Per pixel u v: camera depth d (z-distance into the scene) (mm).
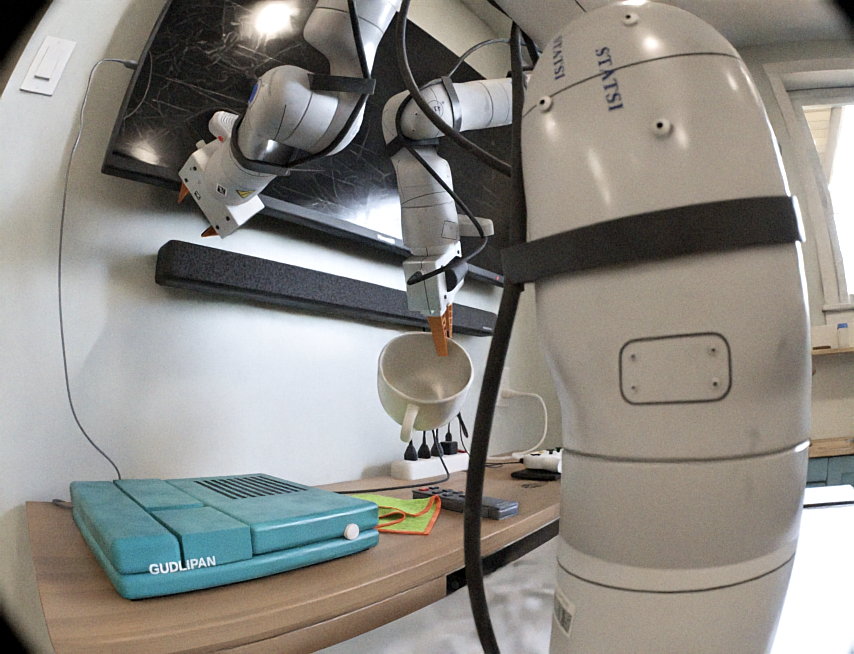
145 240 612
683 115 110
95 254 543
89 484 386
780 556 98
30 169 439
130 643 204
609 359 125
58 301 493
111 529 271
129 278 590
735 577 96
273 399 790
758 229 98
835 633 181
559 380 146
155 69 525
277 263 728
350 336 943
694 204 105
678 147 111
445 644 296
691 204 106
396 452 1020
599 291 129
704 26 108
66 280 504
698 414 106
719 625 95
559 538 150
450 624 331
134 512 328
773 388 100
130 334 589
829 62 1089
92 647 180
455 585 851
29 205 445
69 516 407
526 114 156
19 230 435
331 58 364
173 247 585
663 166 114
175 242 588
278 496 471
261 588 342
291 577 376
